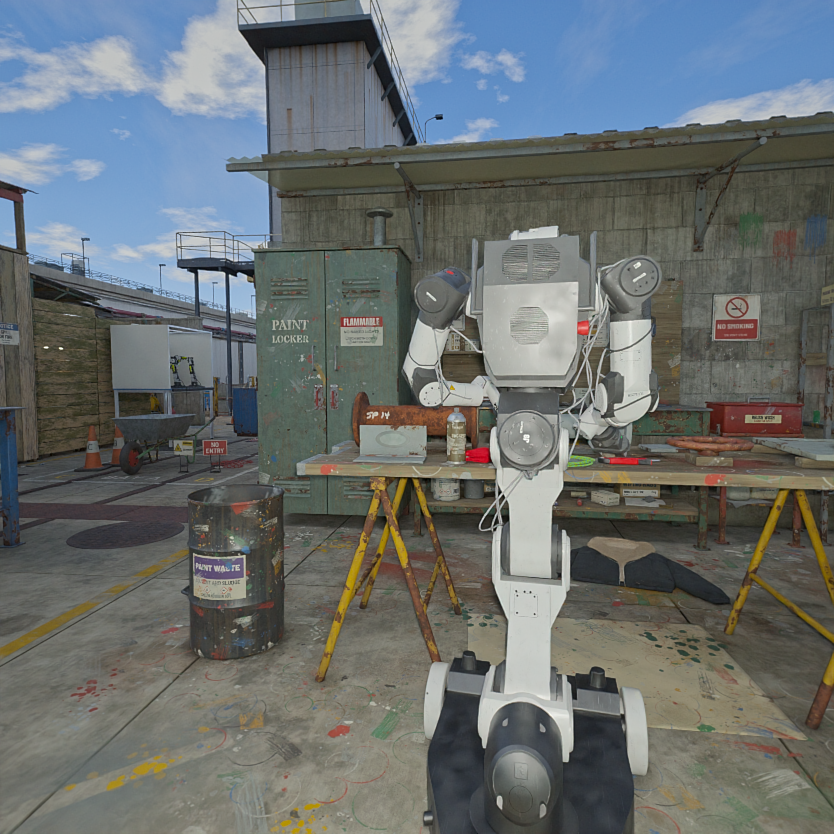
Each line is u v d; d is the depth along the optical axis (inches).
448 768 49.69
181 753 62.20
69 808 54.91
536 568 56.46
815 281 149.90
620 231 156.01
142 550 133.79
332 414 148.85
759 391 153.38
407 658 82.03
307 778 58.13
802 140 129.01
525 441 43.72
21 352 266.54
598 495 142.90
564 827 42.55
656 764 60.50
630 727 56.58
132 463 236.15
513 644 53.87
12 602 104.19
